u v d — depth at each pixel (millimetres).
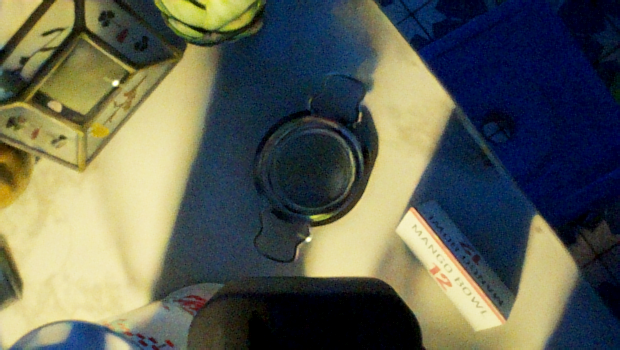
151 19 496
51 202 490
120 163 483
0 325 484
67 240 483
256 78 470
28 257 488
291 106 462
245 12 396
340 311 119
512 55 725
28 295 483
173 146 476
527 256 414
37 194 494
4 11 527
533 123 710
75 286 476
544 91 713
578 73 706
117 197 479
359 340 118
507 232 419
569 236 1104
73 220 484
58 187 491
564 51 713
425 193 433
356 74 455
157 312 342
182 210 467
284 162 456
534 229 415
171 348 302
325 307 118
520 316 409
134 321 312
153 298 462
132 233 473
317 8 469
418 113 442
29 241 489
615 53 1133
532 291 410
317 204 447
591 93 700
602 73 1133
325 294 118
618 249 1084
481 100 725
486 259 419
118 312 466
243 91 471
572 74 708
